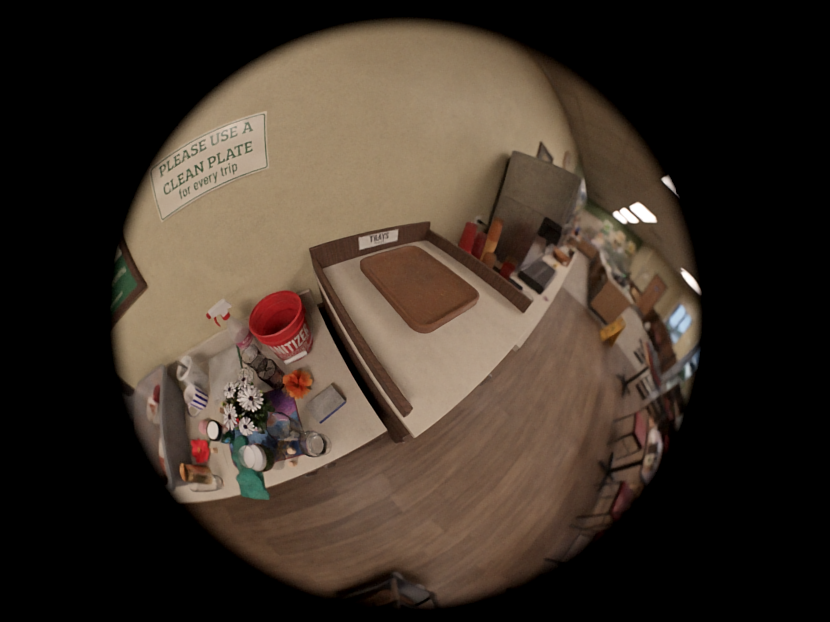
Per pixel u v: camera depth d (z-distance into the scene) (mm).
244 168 269
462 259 799
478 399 1436
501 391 1492
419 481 956
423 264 728
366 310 566
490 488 890
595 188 2683
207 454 240
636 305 3346
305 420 469
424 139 533
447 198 855
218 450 284
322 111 279
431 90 343
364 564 385
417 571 359
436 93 361
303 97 205
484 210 1112
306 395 526
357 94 277
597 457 826
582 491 609
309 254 638
